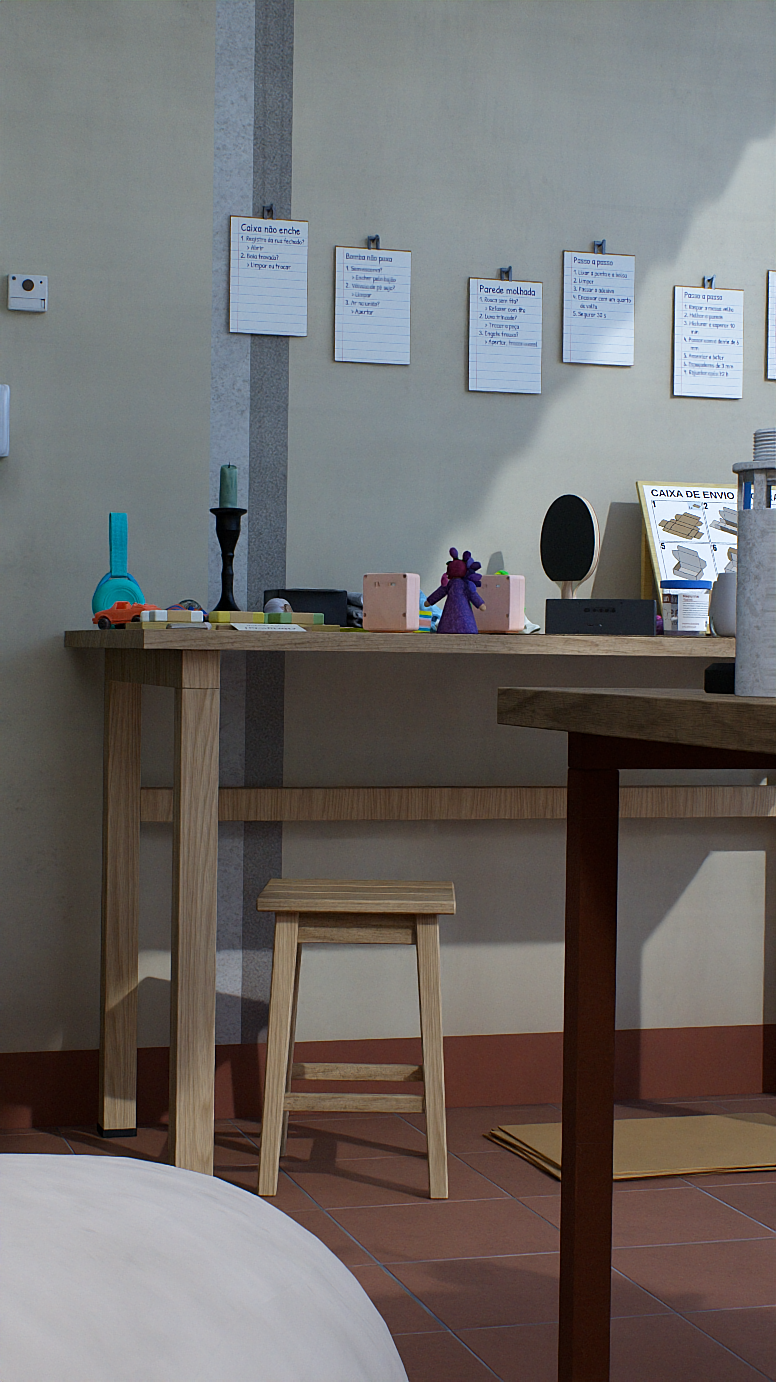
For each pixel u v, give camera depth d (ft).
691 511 13.267
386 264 12.966
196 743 10.308
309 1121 12.760
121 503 12.564
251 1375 1.369
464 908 13.194
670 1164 11.588
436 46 13.049
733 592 11.261
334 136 12.882
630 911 13.499
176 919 10.347
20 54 12.358
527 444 13.255
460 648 10.532
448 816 12.792
